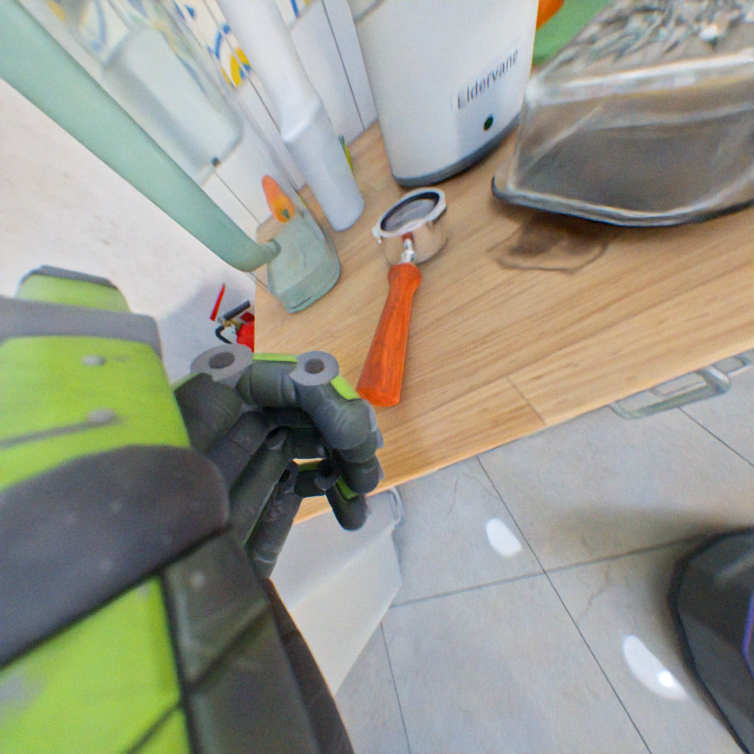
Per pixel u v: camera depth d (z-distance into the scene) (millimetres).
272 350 249
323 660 282
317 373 55
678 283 103
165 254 484
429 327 160
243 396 55
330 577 342
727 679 366
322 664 278
